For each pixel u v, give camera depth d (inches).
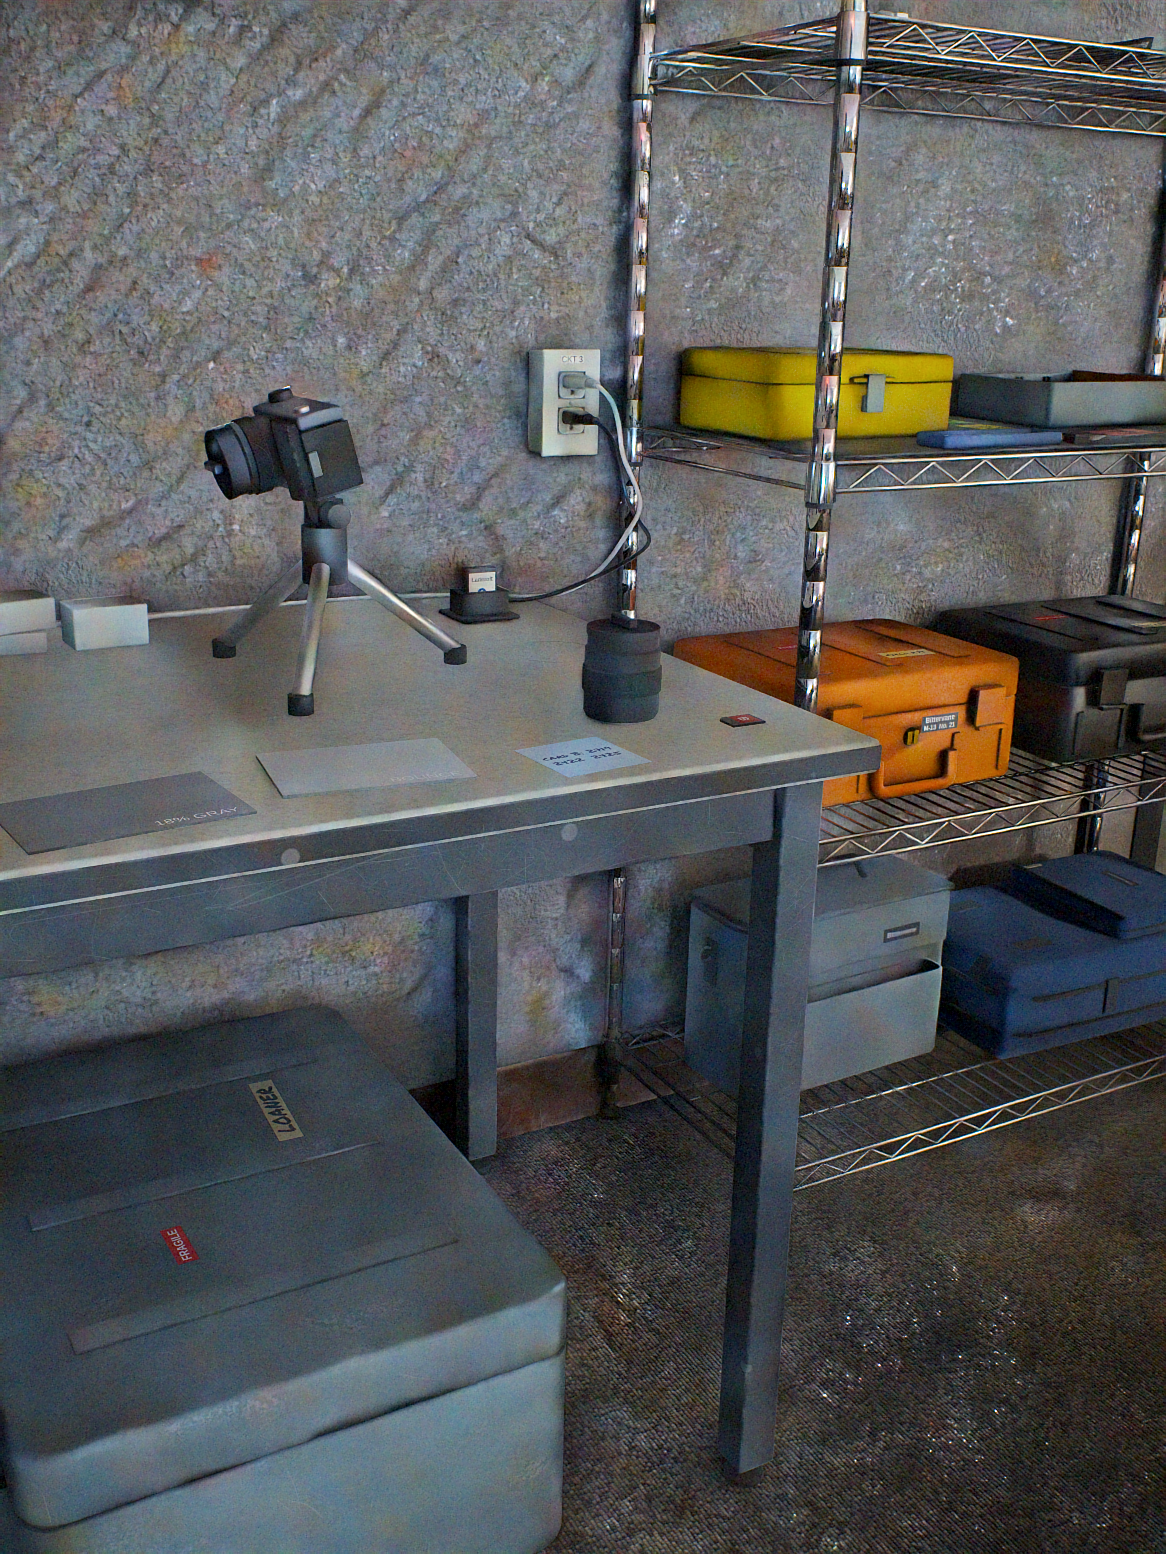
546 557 72.07
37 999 66.05
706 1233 72.49
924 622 84.61
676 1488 57.15
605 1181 76.46
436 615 64.42
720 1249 71.32
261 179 61.12
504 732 48.15
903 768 69.67
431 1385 48.33
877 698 67.74
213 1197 54.74
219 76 59.31
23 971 38.63
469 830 41.92
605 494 72.66
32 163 57.01
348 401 65.37
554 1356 50.76
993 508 84.74
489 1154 76.80
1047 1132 81.89
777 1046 51.53
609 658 48.24
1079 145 80.60
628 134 68.16
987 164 78.07
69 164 57.63
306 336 63.73
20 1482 42.92
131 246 59.48
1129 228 83.87
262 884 41.15
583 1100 82.08
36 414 59.50
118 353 60.34
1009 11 76.14
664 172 69.52
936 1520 55.96
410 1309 49.08
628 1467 58.10
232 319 62.09
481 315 67.18
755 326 74.09
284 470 50.75
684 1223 73.22
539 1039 79.75
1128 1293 68.90
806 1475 57.93
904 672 68.45
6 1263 50.85
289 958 71.39
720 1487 57.25
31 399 59.26
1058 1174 78.03
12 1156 56.95
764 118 71.21
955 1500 56.91
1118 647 74.60
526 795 42.58
